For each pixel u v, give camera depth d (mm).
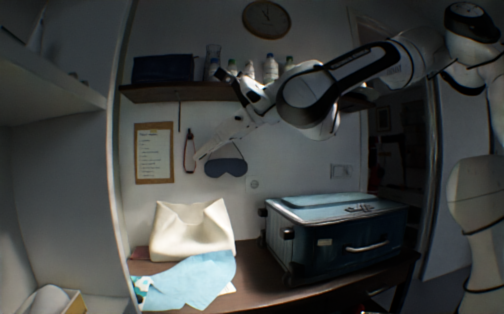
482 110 1266
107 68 226
